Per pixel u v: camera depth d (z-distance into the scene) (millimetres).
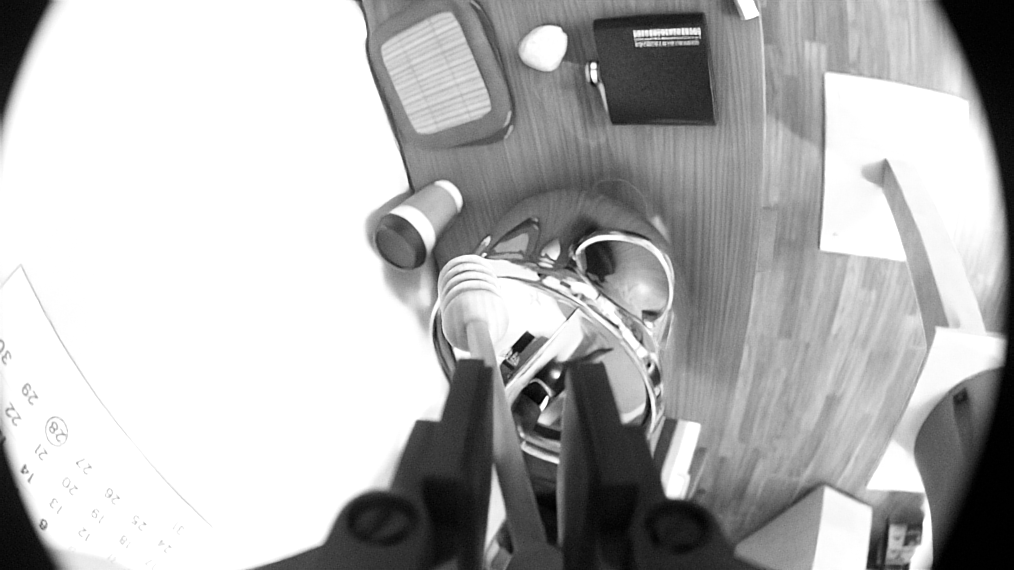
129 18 256
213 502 393
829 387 1366
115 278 296
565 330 359
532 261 370
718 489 1983
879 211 966
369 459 607
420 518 54
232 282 408
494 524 967
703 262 455
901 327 1085
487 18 419
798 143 1035
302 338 494
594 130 437
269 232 441
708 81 331
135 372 318
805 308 1278
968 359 339
